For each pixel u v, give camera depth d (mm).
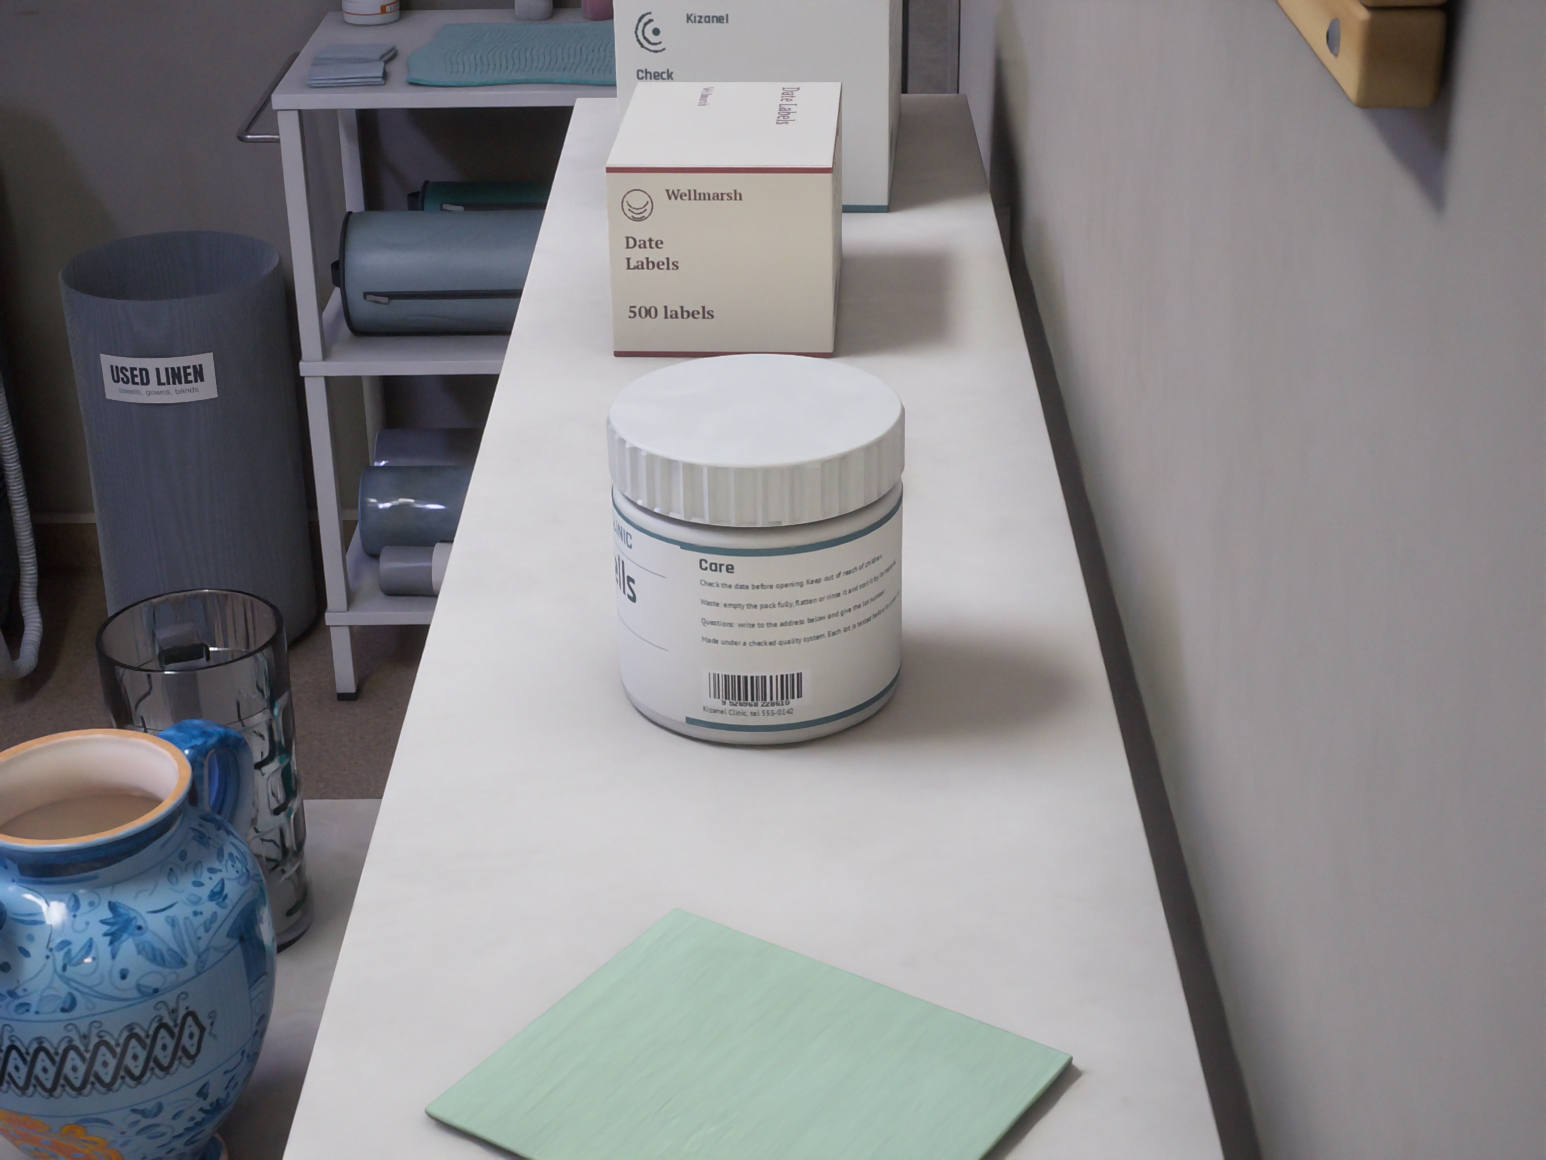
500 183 3246
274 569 3308
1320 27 419
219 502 3217
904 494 837
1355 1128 468
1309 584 506
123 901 1134
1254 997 571
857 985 579
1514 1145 364
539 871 632
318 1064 562
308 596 3388
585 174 1167
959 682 718
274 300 3197
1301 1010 518
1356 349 461
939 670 725
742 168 919
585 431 889
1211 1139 534
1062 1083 552
